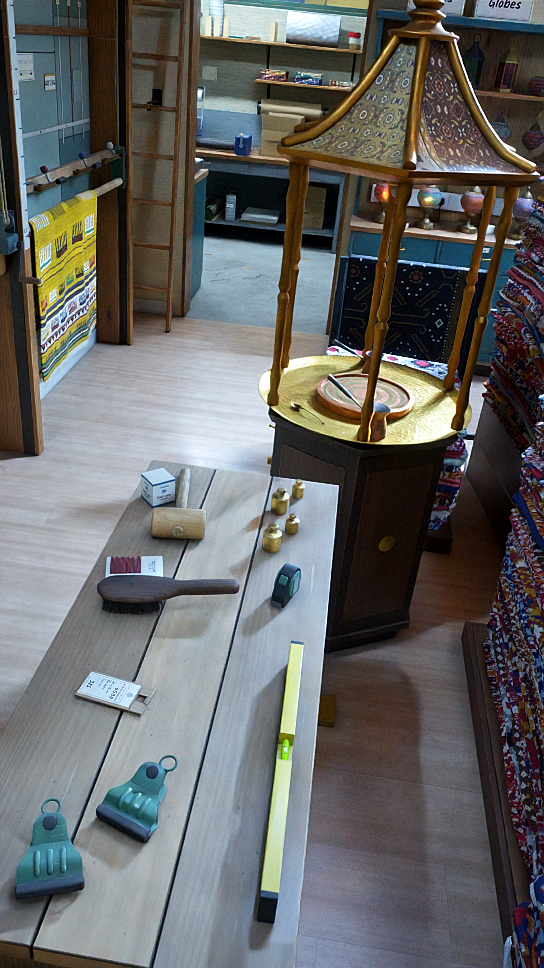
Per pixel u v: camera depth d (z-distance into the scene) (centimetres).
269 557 157.2
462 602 289.2
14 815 101.9
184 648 132.1
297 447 229.9
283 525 168.0
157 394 428.5
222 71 750.9
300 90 750.4
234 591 139.9
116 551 154.6
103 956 87.5
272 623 139.6
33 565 286.4
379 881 189.6
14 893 92.9
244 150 708.9
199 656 130.7
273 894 90.1
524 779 197.1
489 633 249.9
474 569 308.5
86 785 106.8
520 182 186.1
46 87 361.6
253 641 135.1
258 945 90.0
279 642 135.4
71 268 370.6
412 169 173.3
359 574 240.8
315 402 235.9
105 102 419.7
